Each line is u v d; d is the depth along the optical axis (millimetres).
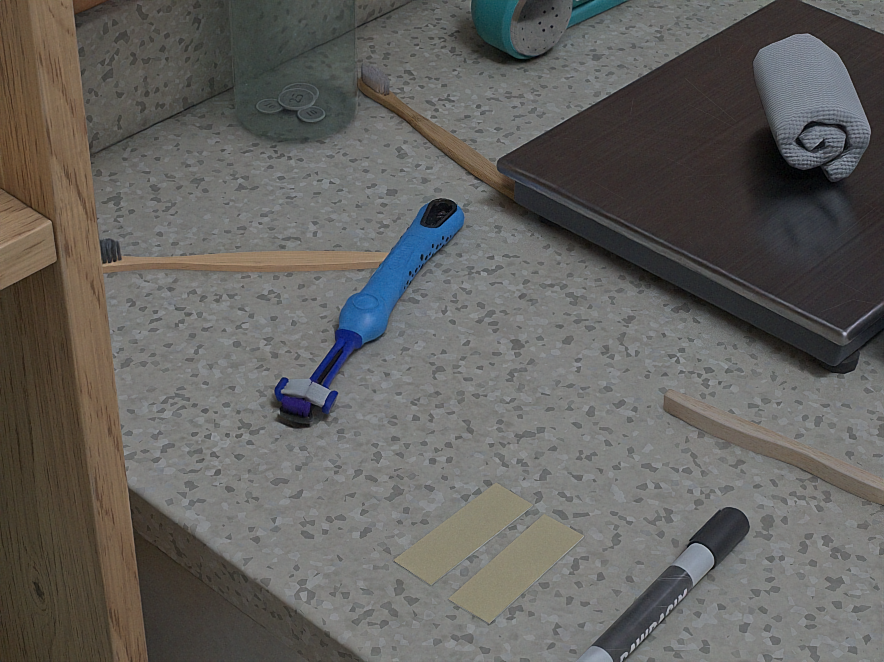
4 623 917
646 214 1046
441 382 987
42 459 798
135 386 980
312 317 1031
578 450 945
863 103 1149
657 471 933
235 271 1064
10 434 810
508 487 922
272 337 1016
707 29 1305
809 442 953
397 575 872
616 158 1092
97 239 715
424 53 1271
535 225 1106
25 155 689
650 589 848
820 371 1000
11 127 687
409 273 1041
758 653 836
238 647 927
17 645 918
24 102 672
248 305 1039
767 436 938
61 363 744
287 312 1034
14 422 802
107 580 811
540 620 851
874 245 1025
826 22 1232
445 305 1042
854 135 1052
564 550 886
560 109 1214
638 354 1009
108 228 1097
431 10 1321
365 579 870
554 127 1120
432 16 1314
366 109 1210
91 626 842
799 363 1005
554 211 1086
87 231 708
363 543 889
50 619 873
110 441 772
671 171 1082
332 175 1146
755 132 1119
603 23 1310
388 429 956
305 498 913
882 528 903
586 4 1305
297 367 995
